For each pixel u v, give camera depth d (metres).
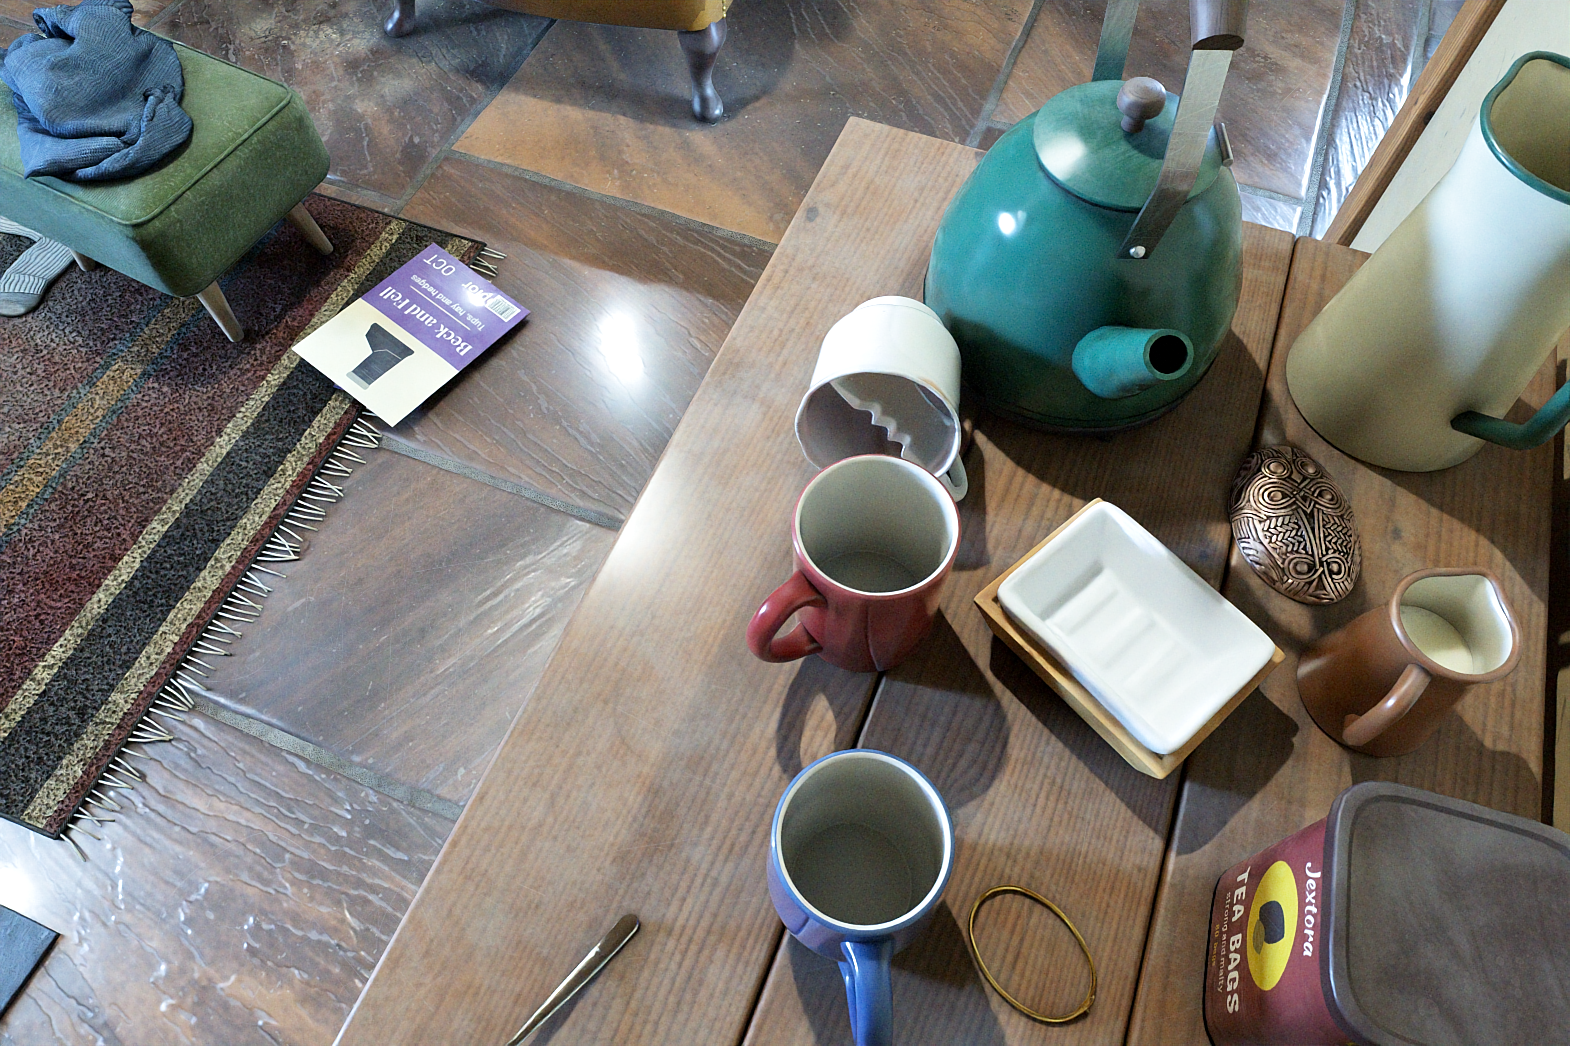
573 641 0.559
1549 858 0.372
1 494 1.468
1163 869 0.502
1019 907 0.490
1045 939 0.483
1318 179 1.809
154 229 1.345
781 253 0.703
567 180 1.806
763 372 0.652
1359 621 0.511
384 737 1.299
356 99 1.912
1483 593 0.484
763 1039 0.462
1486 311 0.520
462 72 1.951
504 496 1.477
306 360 1.592
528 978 0.475
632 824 0.510
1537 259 0.492
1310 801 0.516
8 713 1.306
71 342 1.604
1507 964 0.354
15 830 1.241
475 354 1.579
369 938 1.179
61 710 1.308
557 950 0.481
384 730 1.304
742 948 0.481
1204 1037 0.462
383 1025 0.465
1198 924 0.487
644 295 1.671
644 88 1.928
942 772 0.523
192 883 1.210
